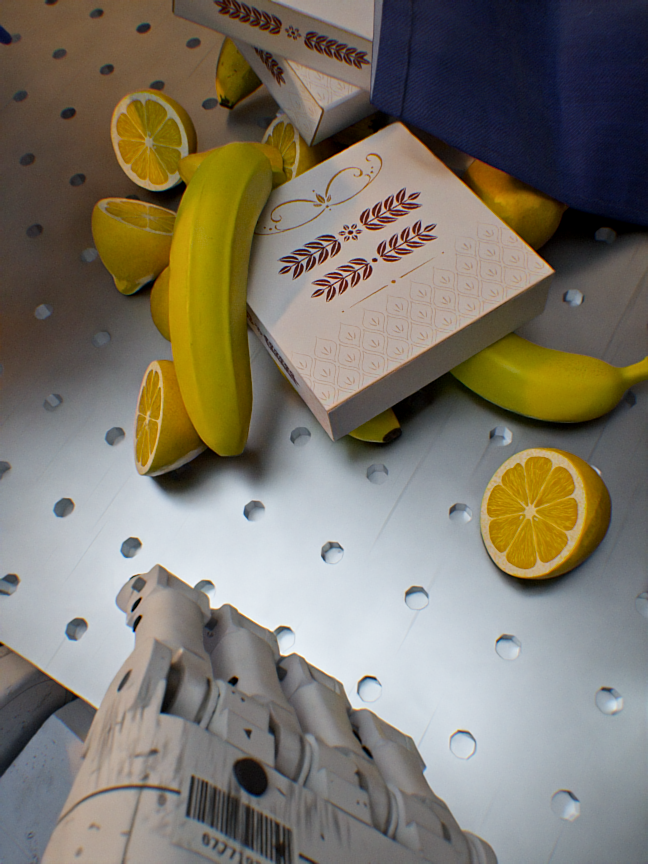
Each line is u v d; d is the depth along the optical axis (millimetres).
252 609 394
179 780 98
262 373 454
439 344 363
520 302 377
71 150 560
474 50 398
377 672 372
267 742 117
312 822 109
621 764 340
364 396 362
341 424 372
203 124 553
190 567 408
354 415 372
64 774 708
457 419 424
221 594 399
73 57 606
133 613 156
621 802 334
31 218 536
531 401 393
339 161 423
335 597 390
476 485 406
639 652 359
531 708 355
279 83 426
